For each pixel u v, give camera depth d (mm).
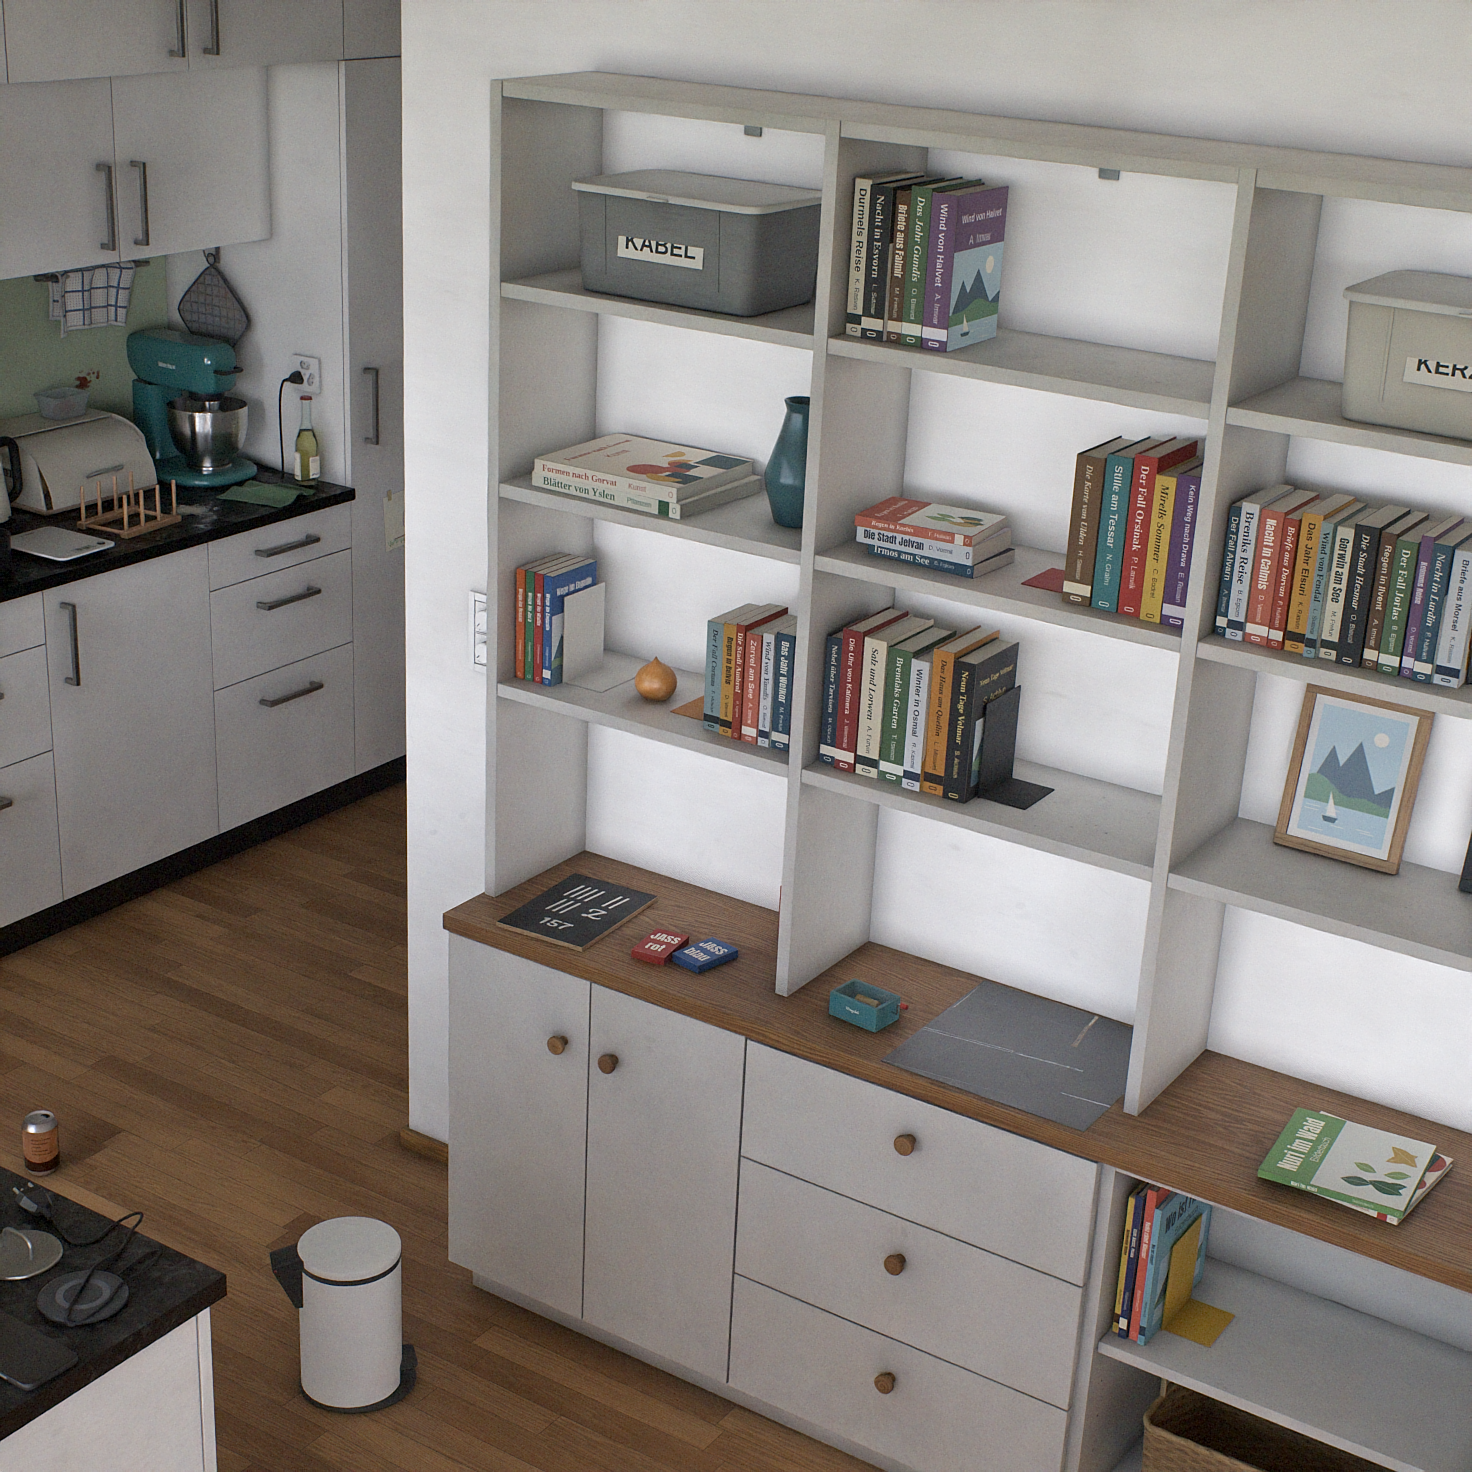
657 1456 3800
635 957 3772
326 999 5222
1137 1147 3289
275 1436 3805
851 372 3365
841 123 3174
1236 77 3116
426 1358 4016
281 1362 3988
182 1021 5098
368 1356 3841
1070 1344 3431
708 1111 3698
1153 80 3180
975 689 3361
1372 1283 3520
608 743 4067
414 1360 3947
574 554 3918
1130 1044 3572
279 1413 3861
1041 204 3324
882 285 3247
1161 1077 3421
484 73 3801
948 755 3416
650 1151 3795
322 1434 3815
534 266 3640
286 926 5557
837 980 3732
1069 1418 3487
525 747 3934
